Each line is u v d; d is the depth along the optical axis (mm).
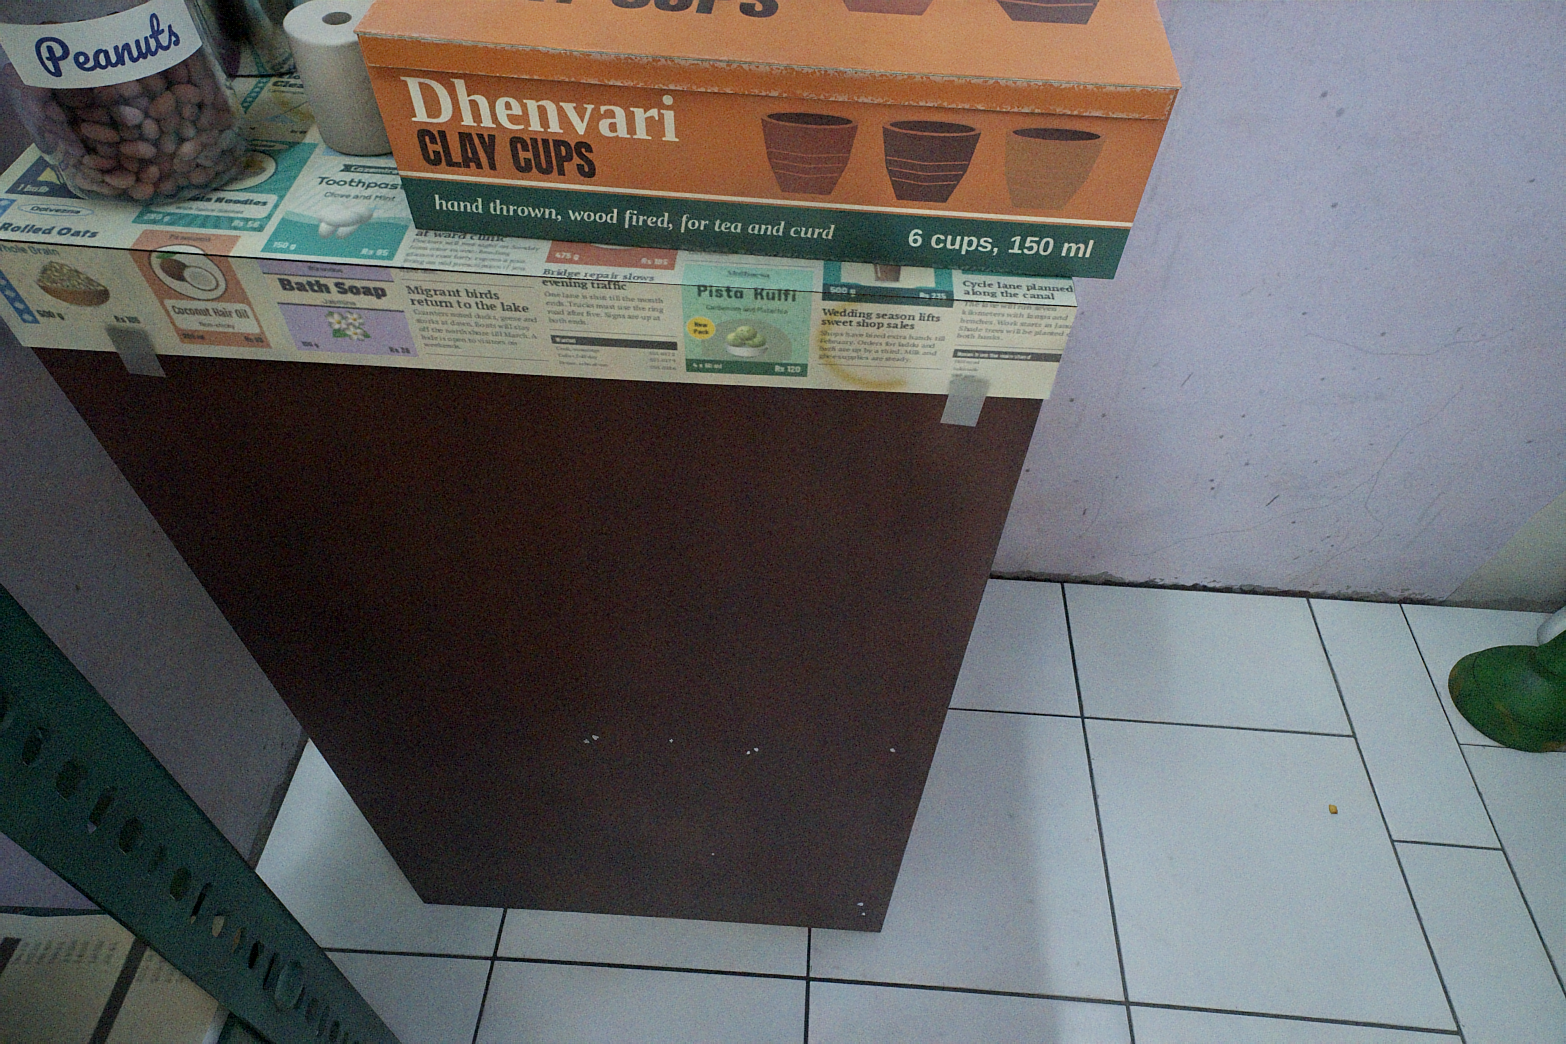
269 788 1046
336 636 635
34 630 229
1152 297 941
